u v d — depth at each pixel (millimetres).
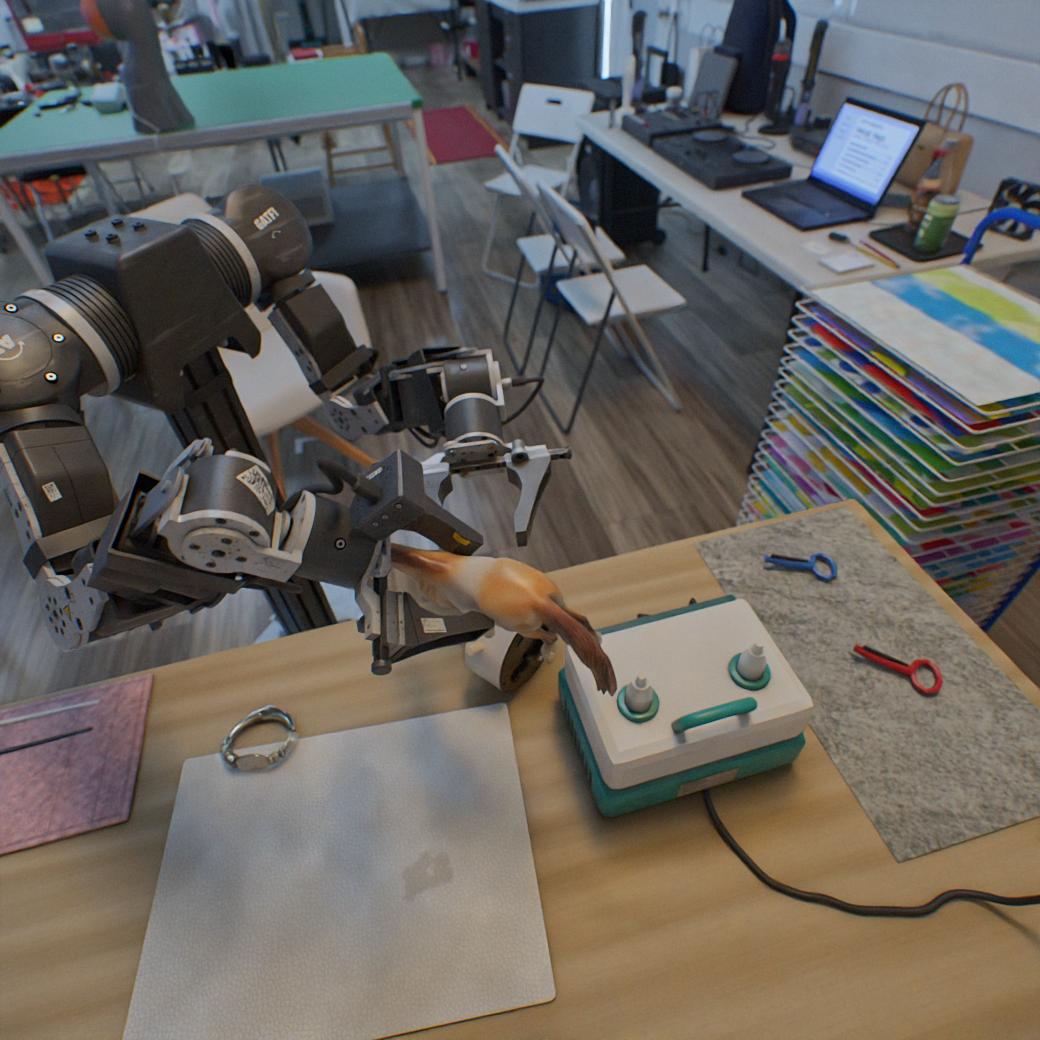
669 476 2146
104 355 564
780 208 1796
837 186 1837
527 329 2926
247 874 592
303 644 779
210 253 643
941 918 537
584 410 2446
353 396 750
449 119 5812
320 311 747
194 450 395
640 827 604
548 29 4467
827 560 812
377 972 532
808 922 541
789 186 1914
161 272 586
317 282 1868
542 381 656
